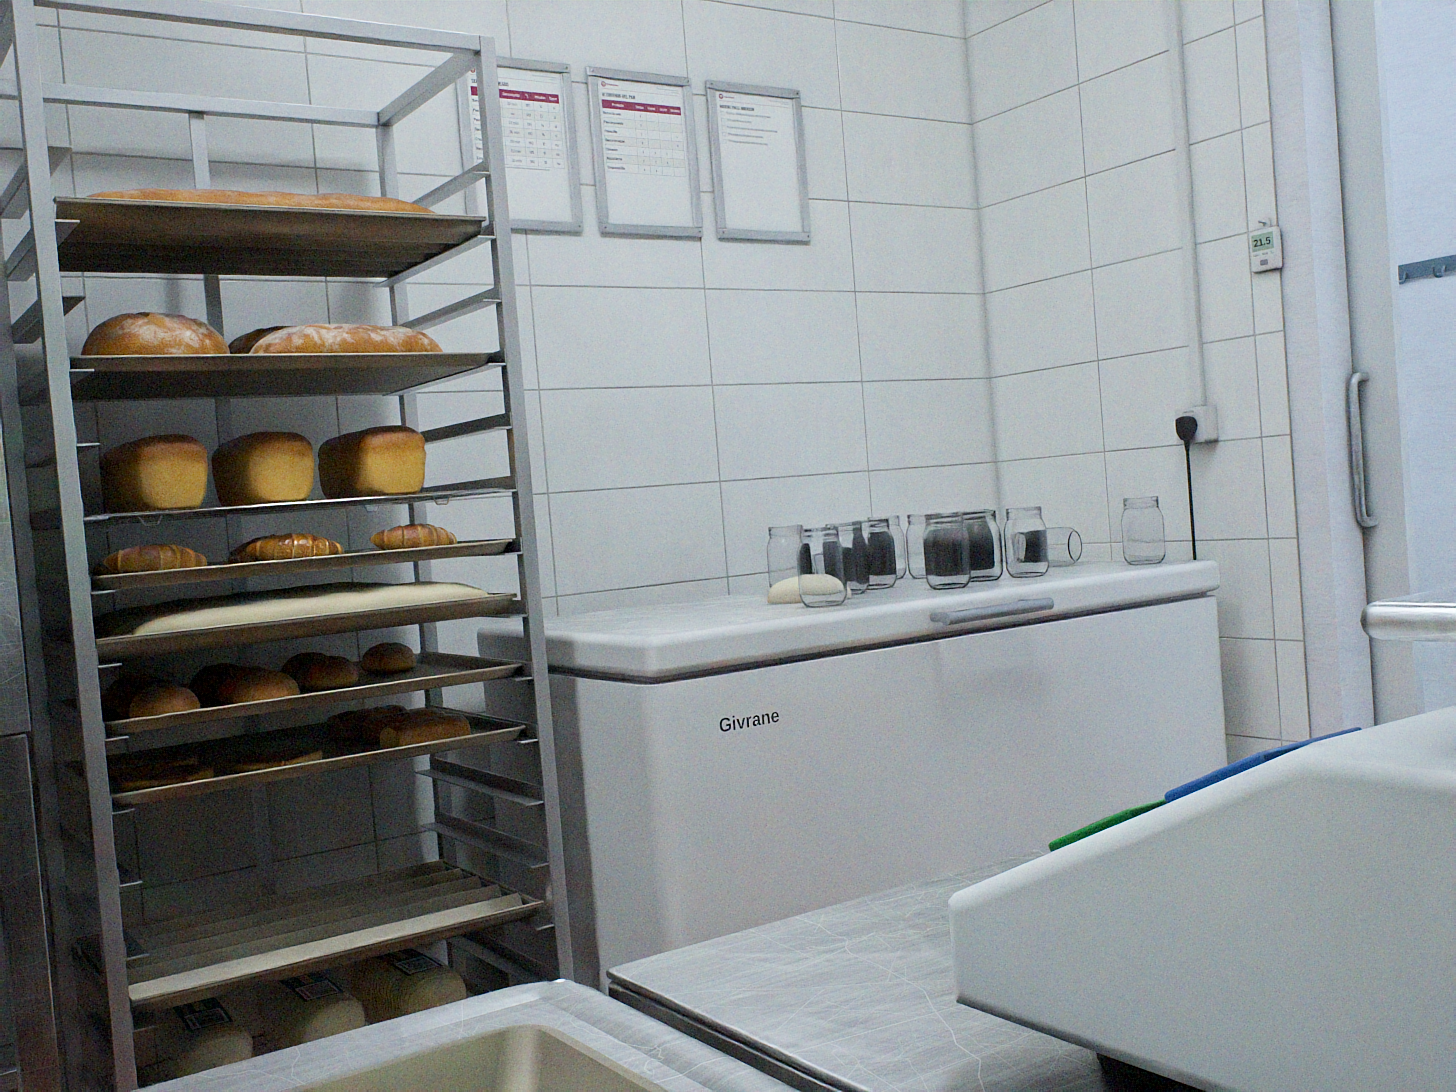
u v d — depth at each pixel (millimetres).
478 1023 450
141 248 2079
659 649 2101
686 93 2966
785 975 479
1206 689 2783
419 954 2351
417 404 2648
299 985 2238
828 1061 404
